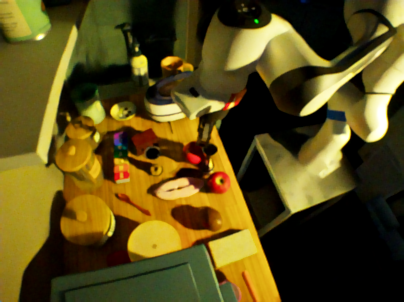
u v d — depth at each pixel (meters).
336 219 1.555
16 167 0.164
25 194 0.398
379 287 1.254
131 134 0.744
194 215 0.602
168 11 1.474
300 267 1.331
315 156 0.820
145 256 0.472
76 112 0.781
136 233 0.500
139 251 0.477
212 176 0.610
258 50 0.270
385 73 0.478
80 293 0.304
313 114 2.238
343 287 1.252
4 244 0.305
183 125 0.788
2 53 0.239
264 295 0.489
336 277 1.292
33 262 0.368
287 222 1.369
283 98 0.296
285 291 1.235
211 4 1.880
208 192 0.647
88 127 0.620
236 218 0.608
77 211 0.486
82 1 0.358
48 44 0.256
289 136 0.979
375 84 0.512
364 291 1.237
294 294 1.224
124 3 1.326
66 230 0.456
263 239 1.437
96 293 0.308
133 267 0.346
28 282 0.338
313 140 0.826
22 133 0.167
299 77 0.272
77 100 0.642
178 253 0.369
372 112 0.549
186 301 0.319
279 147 0.935
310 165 0.857
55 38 0.266
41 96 0.195
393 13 0.265
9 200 0.342
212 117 0.423
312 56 0.278
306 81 0.267
